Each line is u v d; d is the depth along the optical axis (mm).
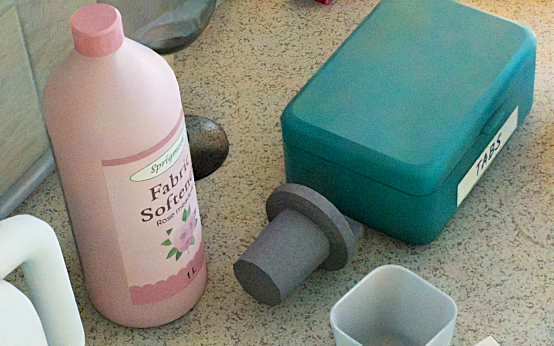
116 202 887
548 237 994
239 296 990
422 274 984
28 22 1013
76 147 862
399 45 1033
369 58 1027
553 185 1026
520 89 1032
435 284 977
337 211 951
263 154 1079
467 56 1017
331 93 1006
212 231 1033
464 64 1012
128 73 849
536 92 1092
